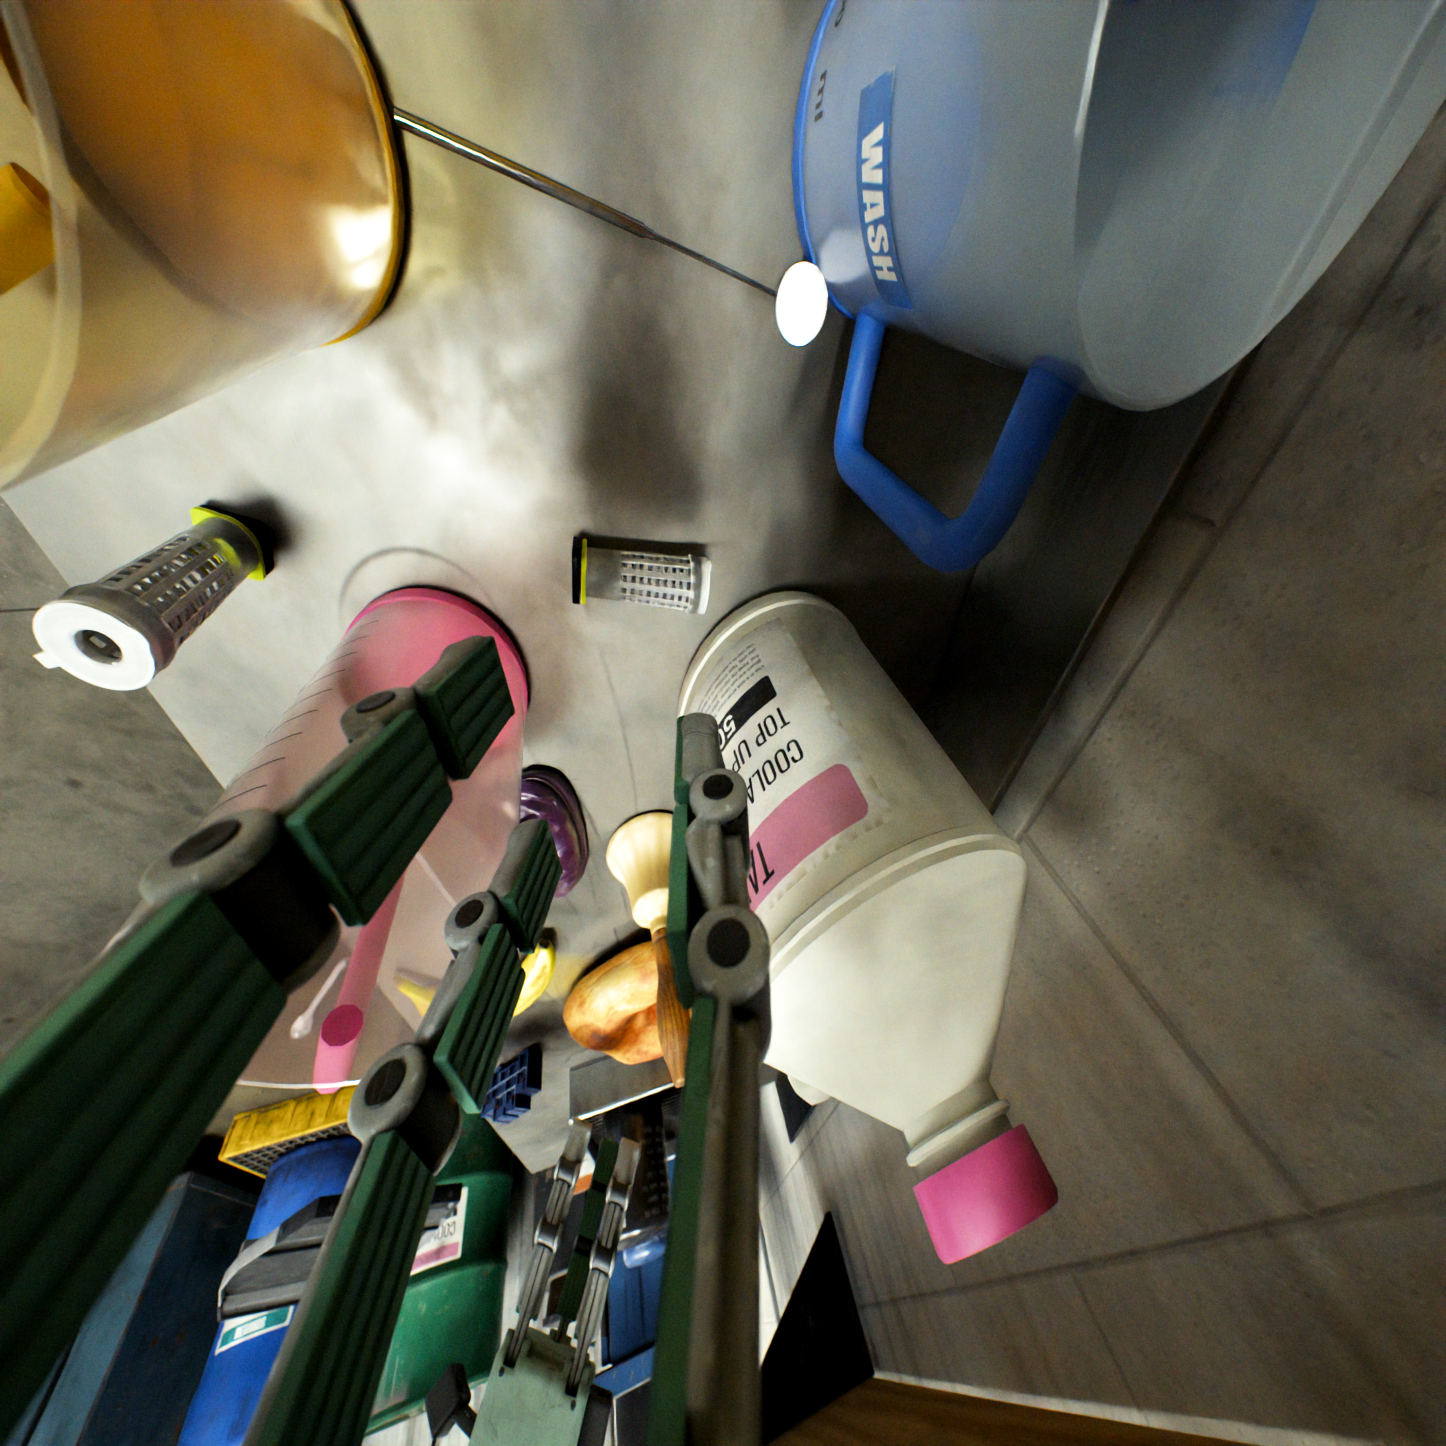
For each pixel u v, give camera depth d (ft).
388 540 0.690
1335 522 0.587
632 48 0.498
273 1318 5.451
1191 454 0.669
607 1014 1.479
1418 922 0.545
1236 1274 0.751
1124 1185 0.932
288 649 0.727
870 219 0.460
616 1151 1.474
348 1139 6.800
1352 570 0.576
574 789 1.092
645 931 1.541
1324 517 0.596
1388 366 0.533
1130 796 0.873
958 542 0.459
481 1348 5.772
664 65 0.512
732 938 0.236
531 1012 1.614
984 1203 0.460
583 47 0.486
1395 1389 0.584
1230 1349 0.765
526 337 0.611
